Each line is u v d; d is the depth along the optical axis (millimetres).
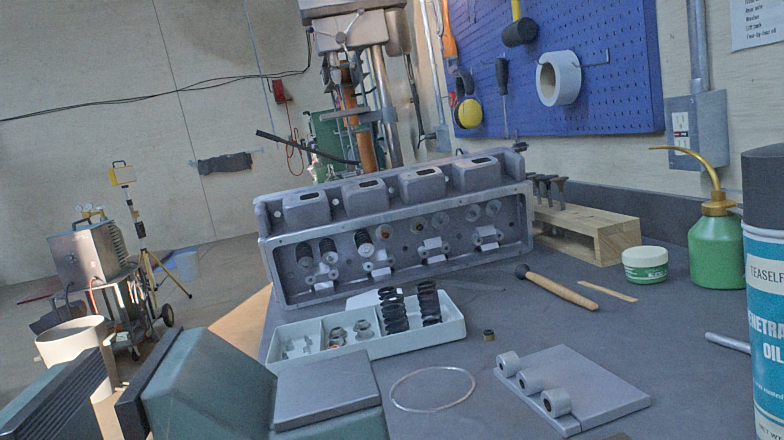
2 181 7308
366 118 2387
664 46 900
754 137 763
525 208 1021
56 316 3281
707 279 719
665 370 546
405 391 604
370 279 1027
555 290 792
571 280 856
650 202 975
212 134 7726
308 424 347
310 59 7805
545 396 486
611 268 876
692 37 805
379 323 823
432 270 1022
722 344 570
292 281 996
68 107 7316
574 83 1113
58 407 336
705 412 469
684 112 814
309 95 7900
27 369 3747
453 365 644
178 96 7566
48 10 7090
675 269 818
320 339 743
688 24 806
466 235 1046
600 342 631
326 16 2253
